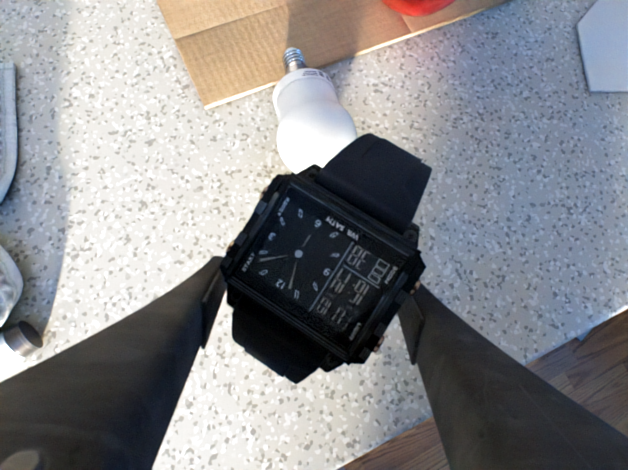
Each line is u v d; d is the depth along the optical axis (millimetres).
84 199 250
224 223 253
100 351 76
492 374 81
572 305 258
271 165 265
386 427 231
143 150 260
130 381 70
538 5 316
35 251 240
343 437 228
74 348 77
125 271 241
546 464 61
